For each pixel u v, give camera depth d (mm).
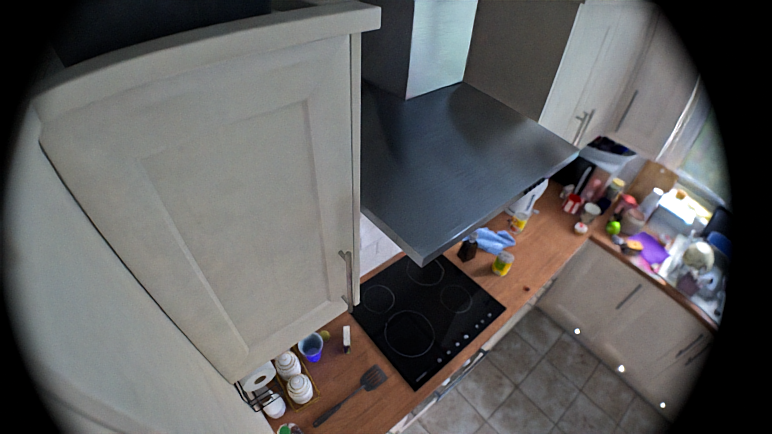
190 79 343
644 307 1689
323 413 1143
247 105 405
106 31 319
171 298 508
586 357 2174
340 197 628
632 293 1685
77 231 300
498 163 762
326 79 455
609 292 1857
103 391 197
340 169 582
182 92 346
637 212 1748
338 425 1115
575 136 1289
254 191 499
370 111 801
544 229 1811
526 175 772
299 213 591
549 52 898
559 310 2238
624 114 1563
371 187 713
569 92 1075
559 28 841
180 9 357
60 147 293
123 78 284
